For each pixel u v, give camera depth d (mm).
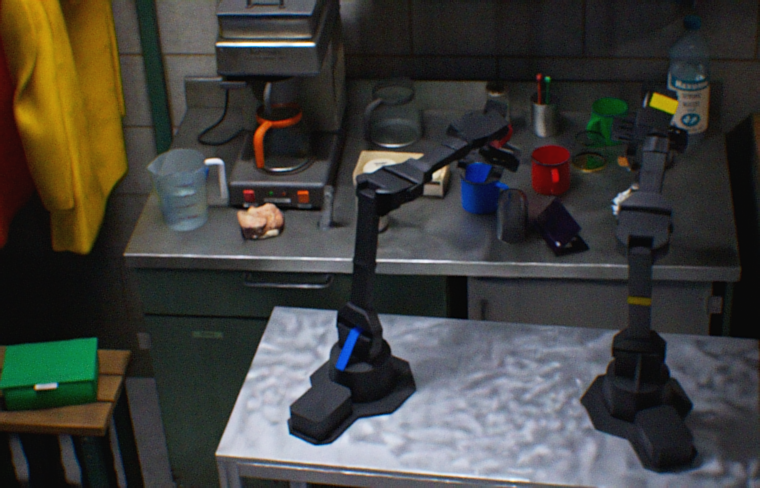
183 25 3814
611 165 3594
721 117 3753
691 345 3236
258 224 3387
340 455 3013
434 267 3320
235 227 3458
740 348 3219
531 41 3736
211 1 3770
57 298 4328
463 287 3844
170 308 3513
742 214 3935
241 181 3482
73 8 3639
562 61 3756
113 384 3626
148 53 3834
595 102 3674
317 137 3623
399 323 3350
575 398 3117
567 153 3497
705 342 3242
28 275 4295
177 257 3380
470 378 3186
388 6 3727
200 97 3899
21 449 4221
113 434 4257
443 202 3500
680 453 2920
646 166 2898
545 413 3084
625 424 3031
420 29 3751
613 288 3360
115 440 4236
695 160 3595
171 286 3479
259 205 3505
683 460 2932
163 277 3467
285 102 3421
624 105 3667
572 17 3689
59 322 4374
